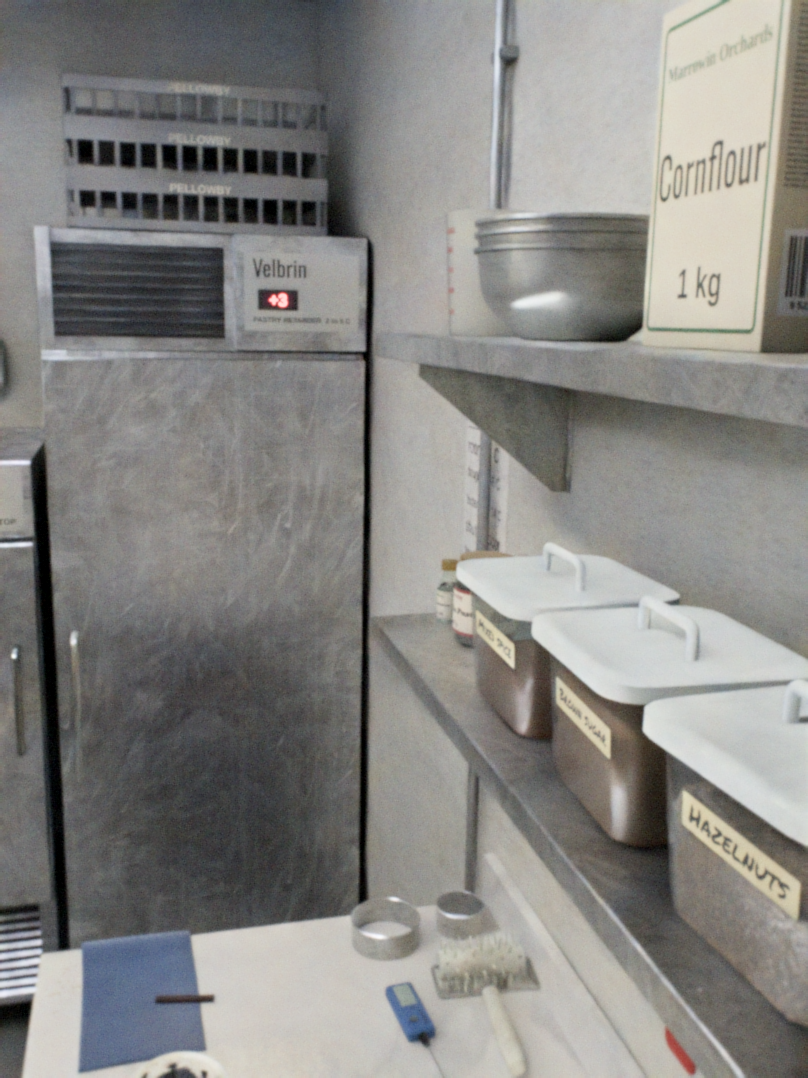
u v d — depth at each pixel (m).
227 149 2.508
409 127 2.045
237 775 2.514
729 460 0.981
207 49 2.905
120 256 2.262
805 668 0.785
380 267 2.319
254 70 2.946
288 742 2.530
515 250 0.925
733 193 0.681
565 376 0.755
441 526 1.918
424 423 2.008
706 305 0.717
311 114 2.609
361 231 2.496
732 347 0.688
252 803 2.539
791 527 0.891
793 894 0.576
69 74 2.273
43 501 2.557
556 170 1.354
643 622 0.883
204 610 2.412
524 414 1.315
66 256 2.235
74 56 2.826
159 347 2.332
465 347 0.979
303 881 2.616
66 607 2.332
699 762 0.630
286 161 2.679
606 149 1.211
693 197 0.729
